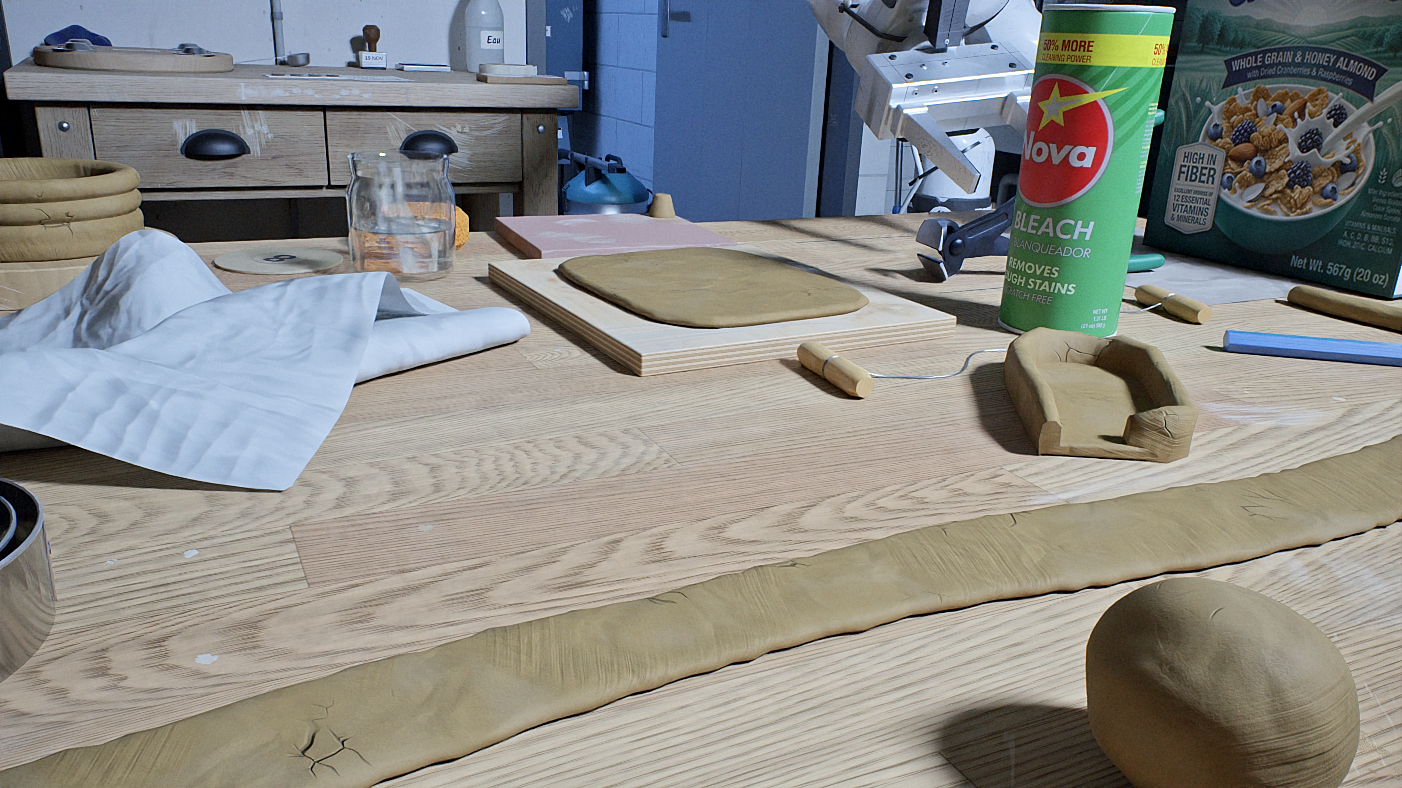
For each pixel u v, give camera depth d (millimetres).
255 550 337
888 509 385
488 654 276
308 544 342
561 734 256
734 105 3209
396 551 340
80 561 326
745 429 456
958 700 276
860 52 907
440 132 1928
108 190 614
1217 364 580
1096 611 322
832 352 525
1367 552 369
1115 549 348
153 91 1691
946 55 865
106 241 617
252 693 267
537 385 500
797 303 597
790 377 528
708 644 286
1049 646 302
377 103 1840
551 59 4312
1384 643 313
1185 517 375
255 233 2288
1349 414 509
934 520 378
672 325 565
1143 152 584
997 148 3578
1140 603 236
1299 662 216
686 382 513
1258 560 359
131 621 296
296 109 1815
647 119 4084
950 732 263
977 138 1519
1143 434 436
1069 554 344
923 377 534
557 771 243
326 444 421
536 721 255
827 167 2959
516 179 2017
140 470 391
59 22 2030
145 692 266
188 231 2231
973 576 327
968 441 453
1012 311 624
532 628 289
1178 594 232
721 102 3263
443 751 242
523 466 408
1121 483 417
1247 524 371
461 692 260
